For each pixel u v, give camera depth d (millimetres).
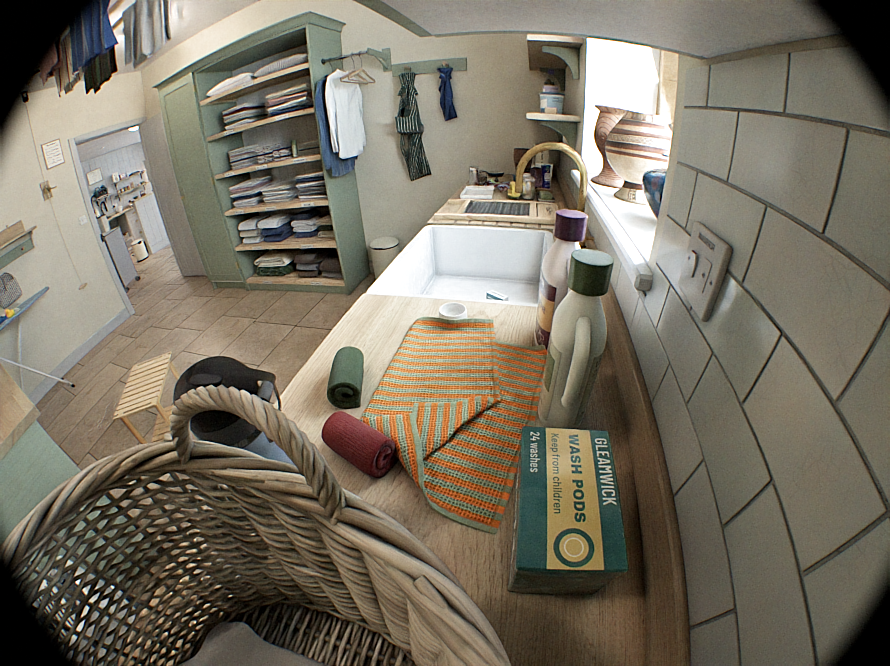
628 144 749
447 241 1392
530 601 314
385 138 2385
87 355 2279
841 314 123
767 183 190
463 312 721
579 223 516
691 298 329
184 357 2197
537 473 340
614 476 328
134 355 2245
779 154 167
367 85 2138
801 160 143
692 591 226
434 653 172
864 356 103
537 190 1792
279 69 1800
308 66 1724
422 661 213
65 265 1949
